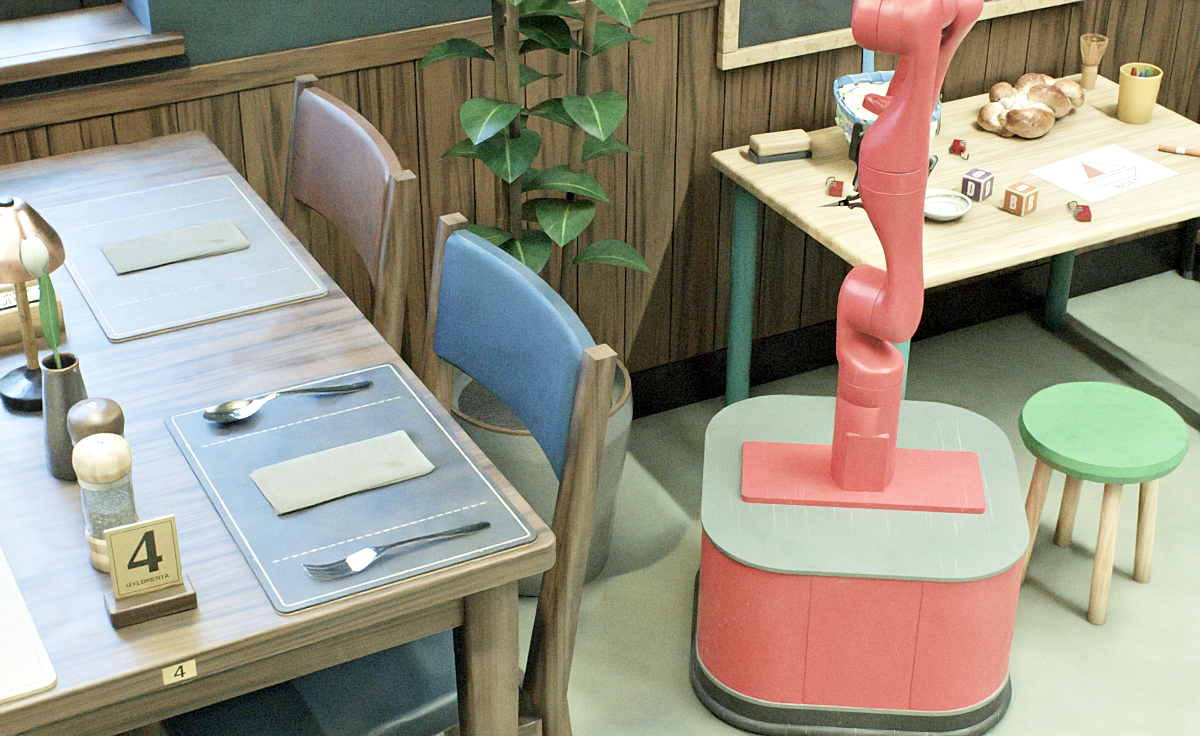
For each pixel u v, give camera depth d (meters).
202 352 2.169
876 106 2.707
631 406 2.936
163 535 1.720
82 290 2.286
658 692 2.809
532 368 2.102
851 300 2.590
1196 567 3.091
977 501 2.703
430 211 3.058
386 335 2.412
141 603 1.729
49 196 2.527
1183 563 3.100
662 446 3.395
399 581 1.790
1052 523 3.196
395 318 2.407
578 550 2.050
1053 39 3.544
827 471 2.767
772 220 3.416
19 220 1.959
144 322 2.218
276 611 1.750
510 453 2.828
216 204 2.498
